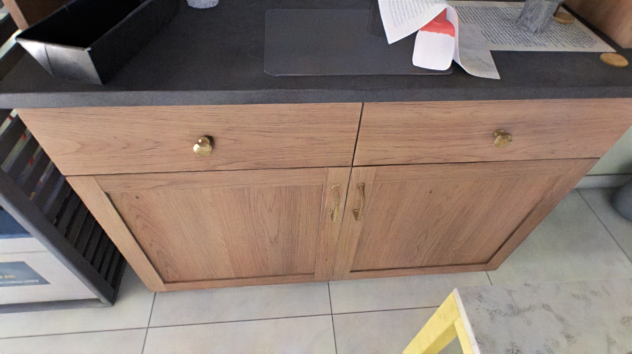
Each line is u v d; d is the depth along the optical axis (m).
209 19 0.728
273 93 0.577
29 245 0.853
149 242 0.912
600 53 0.706
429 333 0.631
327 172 0.755
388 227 0.960
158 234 0.888
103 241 1.068
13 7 0.565
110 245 1.110
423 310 1.200
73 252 0.909
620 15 0.728
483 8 0.828
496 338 0.480
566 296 0.525
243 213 0.853
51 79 0.564
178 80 0.578
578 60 0.683
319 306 1.193
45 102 0.552
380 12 0.666
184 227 0.875
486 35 0.736
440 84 0.605
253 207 0.838
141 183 0.729
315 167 0.743
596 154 0.789
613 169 1.540
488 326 0.490
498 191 0.878
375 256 1.081
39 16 0.616
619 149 1.440
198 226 0.877
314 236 0.962
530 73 0.643
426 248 1.071
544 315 0.505
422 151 0.731
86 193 0.737
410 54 0.663
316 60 0.634
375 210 0.893
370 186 0.804
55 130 0.609
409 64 0.639
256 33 0.697
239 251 0.987
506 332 0.486
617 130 0.735
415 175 0.789
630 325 0.500
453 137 0.708
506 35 0.740
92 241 1.007
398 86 0.595
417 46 0.617
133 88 0.558
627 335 0.491
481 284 1.273
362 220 0.908
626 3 0.714
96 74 0.536
